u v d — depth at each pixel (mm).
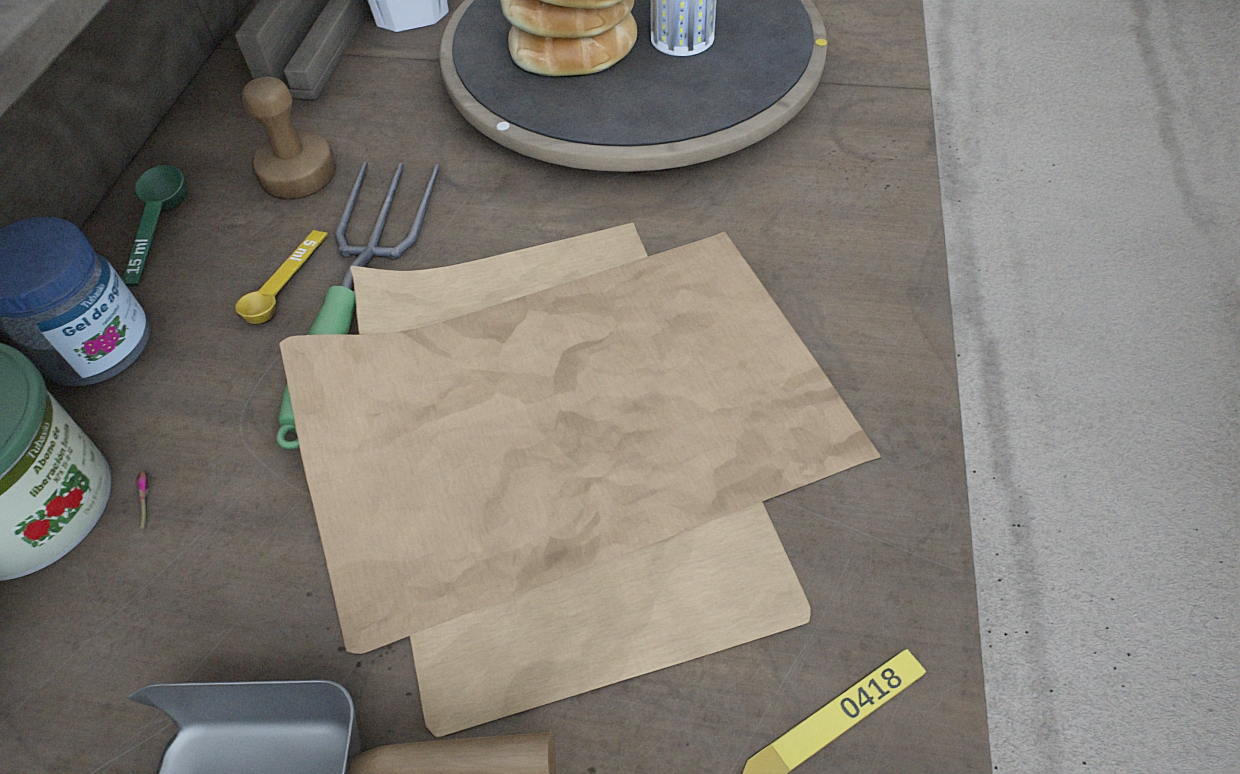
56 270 587
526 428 612
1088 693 1312
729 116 746
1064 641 1361
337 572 552
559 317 673
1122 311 1756
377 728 496
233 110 856
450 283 701
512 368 645
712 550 552
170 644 530
